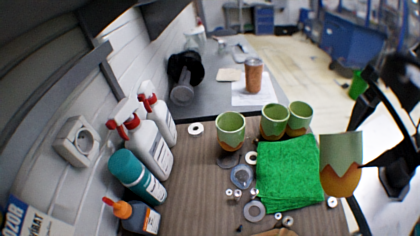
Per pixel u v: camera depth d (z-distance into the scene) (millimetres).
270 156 408
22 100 145
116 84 380
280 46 3102
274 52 2908
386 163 102
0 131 106
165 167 448
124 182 301
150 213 333
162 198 405
